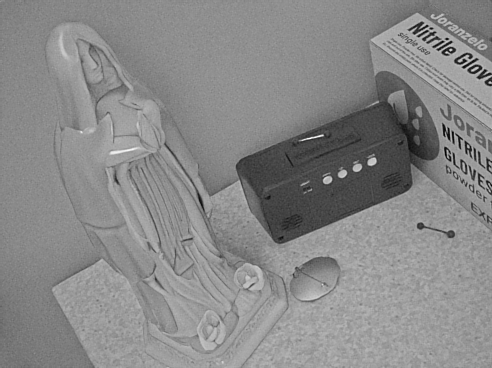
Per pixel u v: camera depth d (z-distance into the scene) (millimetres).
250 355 670
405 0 801
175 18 692
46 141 700
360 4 777
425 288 678
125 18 670
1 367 824
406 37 698
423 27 702
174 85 730
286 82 789
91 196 531
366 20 792
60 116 511
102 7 654
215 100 762
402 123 735
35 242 755
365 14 787
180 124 758
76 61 483
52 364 856
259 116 798
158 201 563
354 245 720
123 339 709
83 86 489
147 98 532
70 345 852
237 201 780
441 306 664
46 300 802
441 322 655
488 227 699
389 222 728
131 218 553
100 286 750
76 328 727
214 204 784
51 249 769
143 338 705
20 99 665
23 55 645
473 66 660
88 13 651
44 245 762
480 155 647
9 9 617
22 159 699
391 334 658
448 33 690
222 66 743
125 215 549
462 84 650
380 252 710
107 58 503
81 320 731
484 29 758
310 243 732
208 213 620
